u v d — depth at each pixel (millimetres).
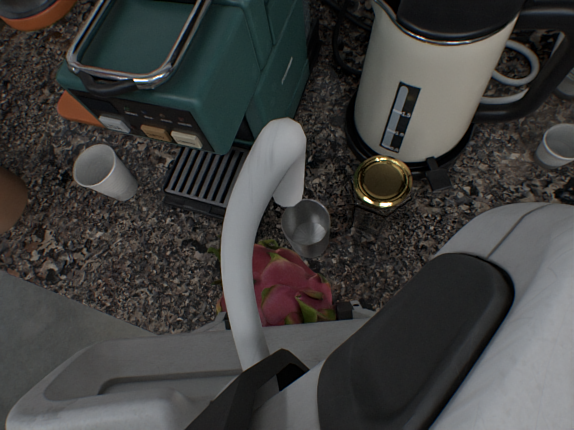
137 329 1416
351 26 566
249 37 316
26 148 624
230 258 70
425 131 390
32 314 1525
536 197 439
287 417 51
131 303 490
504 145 469
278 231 486
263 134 51
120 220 538
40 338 1480
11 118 656
